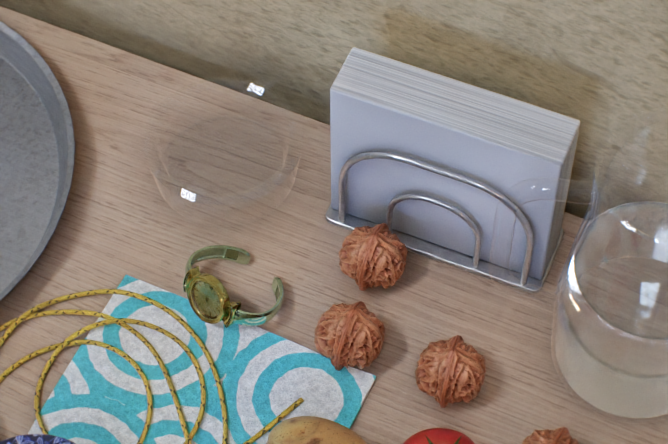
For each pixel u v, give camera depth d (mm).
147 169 1152
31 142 1163
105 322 1075
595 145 1098
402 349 1074
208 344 1073
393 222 1112
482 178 1035
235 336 1076
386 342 1077
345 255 1084
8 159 1155
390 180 1076
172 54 1227
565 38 1031
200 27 1186
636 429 1041
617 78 1038
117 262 1111
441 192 1064
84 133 1170
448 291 1097
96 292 1093
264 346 1072
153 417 1044
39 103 1182
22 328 1083
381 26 1099
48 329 1083
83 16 1238
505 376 1062
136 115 1178
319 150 1161
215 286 1056
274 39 1160
